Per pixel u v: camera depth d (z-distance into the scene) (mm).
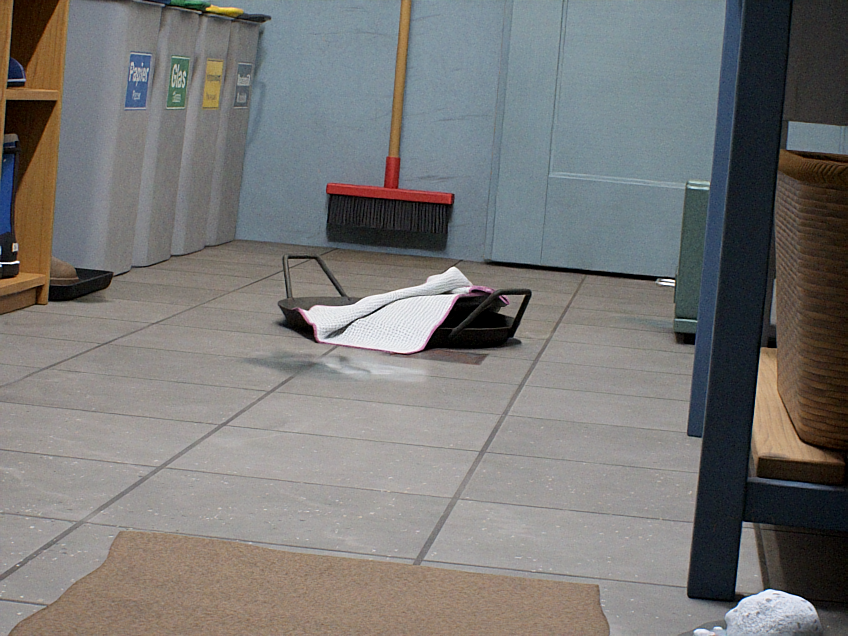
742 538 2095
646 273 5064
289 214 5271
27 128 3536
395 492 2189
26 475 2110
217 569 1754
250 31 5072
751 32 1773
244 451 2351
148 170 4310
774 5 1768
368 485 2215
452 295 3463
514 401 2904
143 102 4152
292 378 2947
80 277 3938
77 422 2444
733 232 1789
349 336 3387
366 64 5217
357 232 5256
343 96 5230
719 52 5009
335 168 5248
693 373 2713
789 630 1621
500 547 1966
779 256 2190
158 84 4288
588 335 3787
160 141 4334
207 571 1745
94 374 2827
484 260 5226
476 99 5193
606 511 2179
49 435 2344
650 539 2056
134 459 2247
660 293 4749
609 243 5068
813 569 1974
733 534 1811
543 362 3353
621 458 2511
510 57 5056
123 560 1740
